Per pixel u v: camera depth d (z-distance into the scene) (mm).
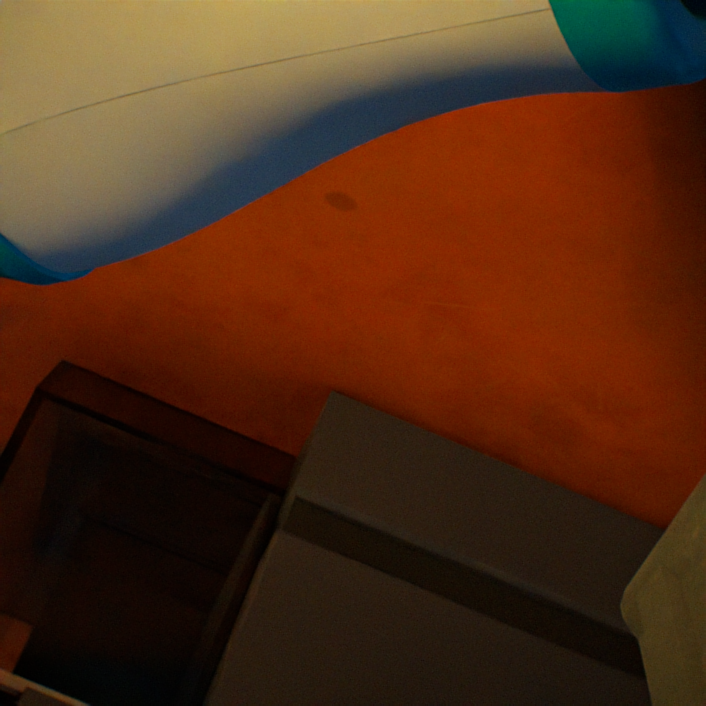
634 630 78
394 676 385
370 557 400
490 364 389
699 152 314
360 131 128
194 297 405
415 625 393
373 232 364
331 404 414
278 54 118
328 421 411
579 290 357
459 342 386
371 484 405
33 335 443
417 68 117
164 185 130
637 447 398
